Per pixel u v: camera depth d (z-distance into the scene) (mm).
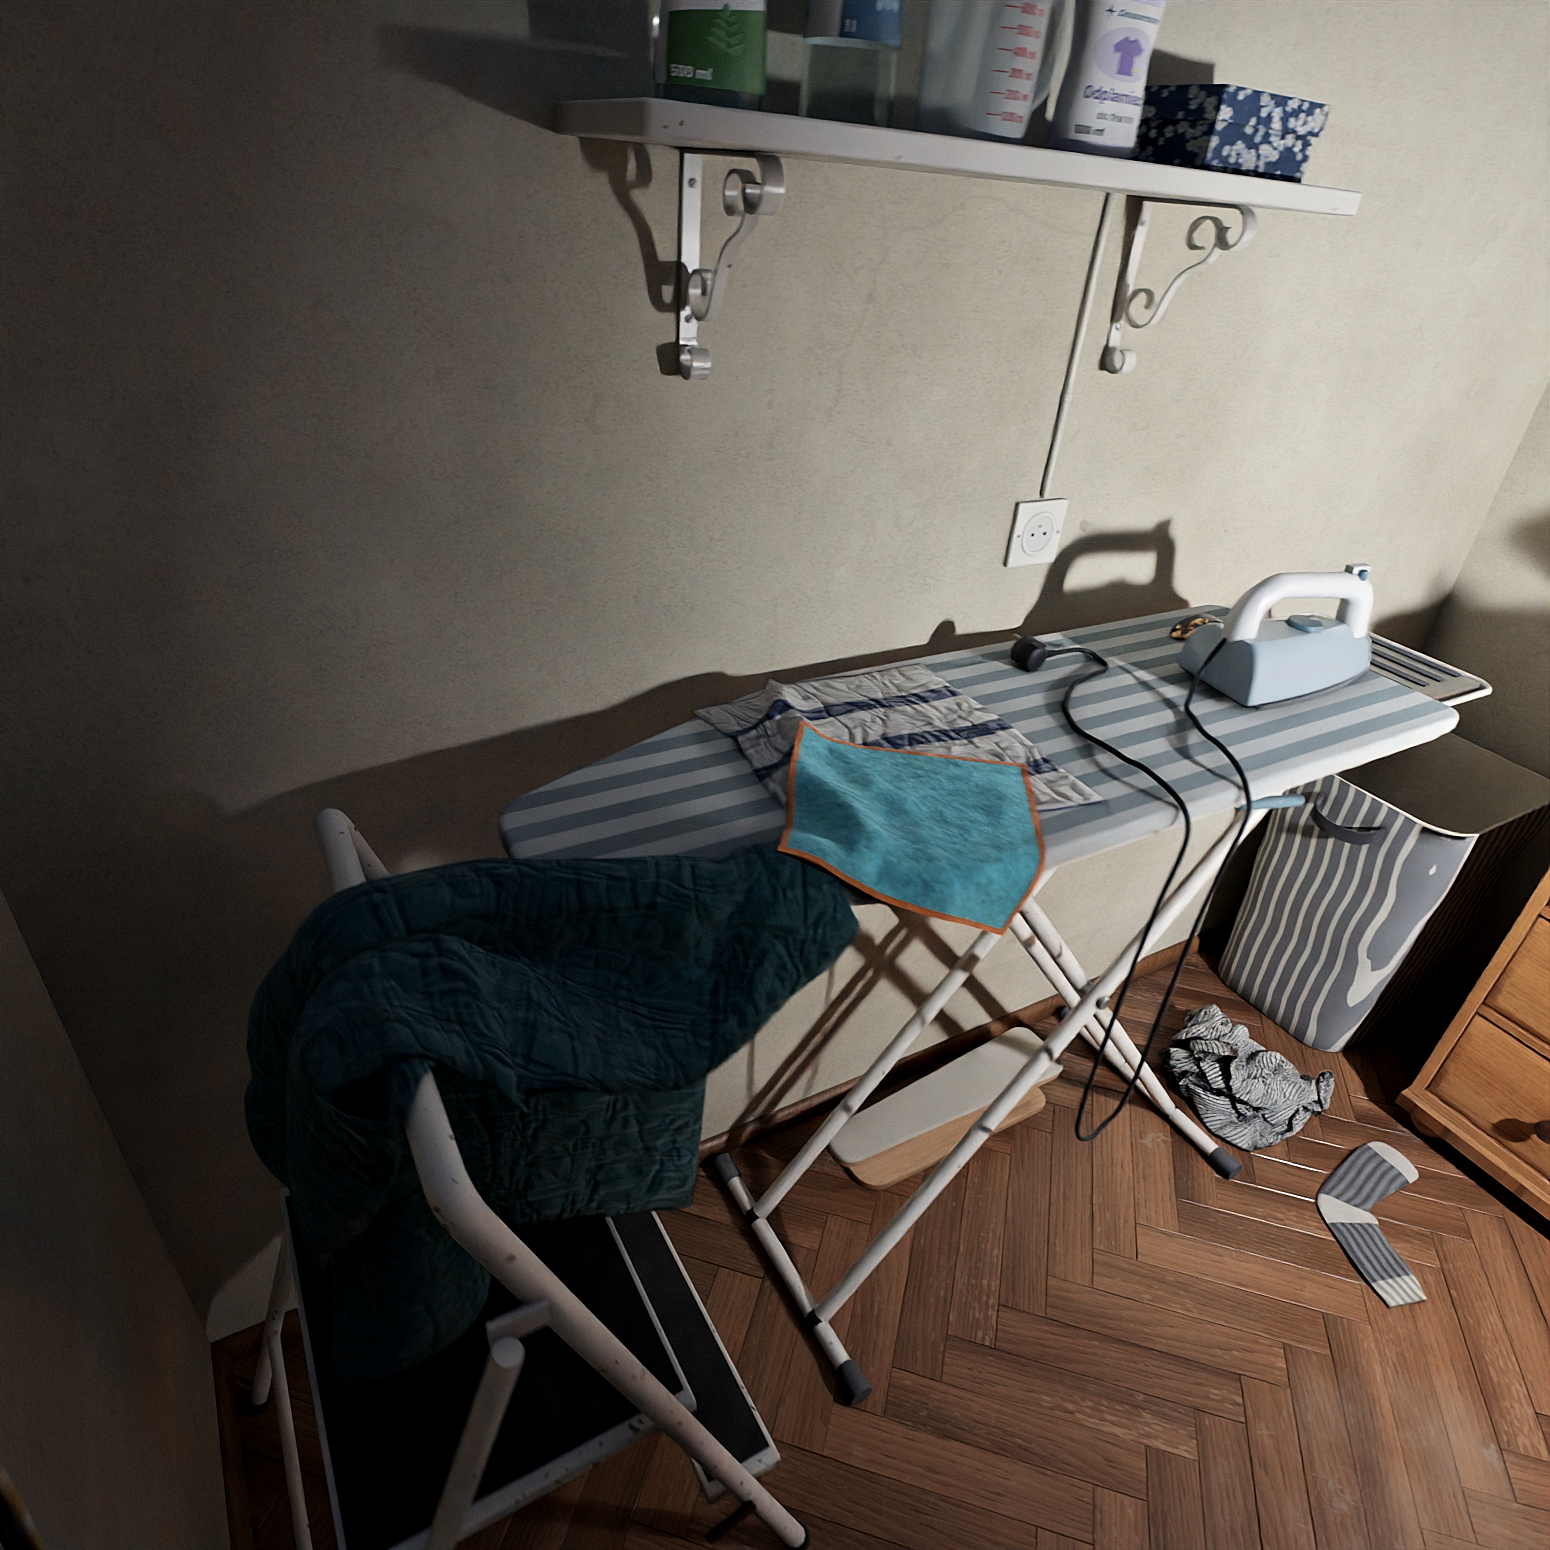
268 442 769
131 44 614
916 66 873
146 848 884
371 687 914
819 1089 1669
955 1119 1576
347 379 775
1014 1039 1721
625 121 651
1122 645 1268
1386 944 1718
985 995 1791
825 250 919
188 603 799
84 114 620
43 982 898
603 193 799
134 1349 894
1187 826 933
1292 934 1867
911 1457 1234
